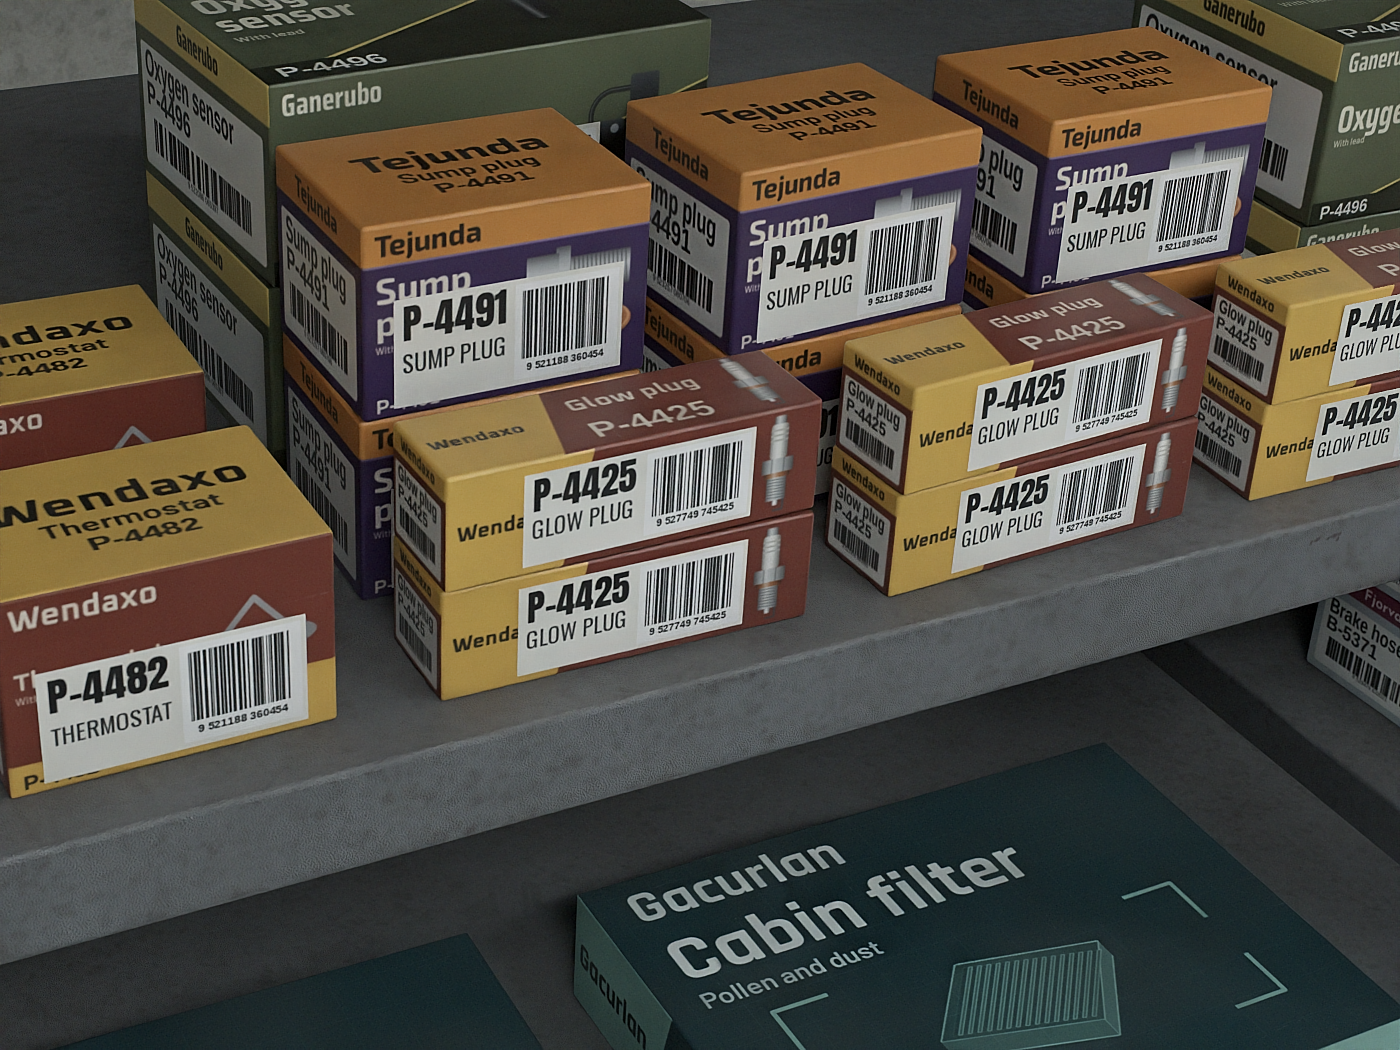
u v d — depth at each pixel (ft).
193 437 1.867
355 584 1.989
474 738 1.832
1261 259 2.196
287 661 1.789
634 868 3.391
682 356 2.099
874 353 1.985
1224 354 2.201
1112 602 2.105
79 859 1.705
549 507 1.821
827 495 2.172
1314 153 2.279
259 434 2.164
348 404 1.924
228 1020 2.841
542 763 1.873
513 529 1.817
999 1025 2.909
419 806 1.833
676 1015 2.892
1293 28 2.270
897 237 2.074
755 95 2.110
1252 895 3.152
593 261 1.935
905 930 3.052
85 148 2.780
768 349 2.059
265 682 1.788
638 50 2.154
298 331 1.992
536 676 1.898
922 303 2.125
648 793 3.543
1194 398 2.126
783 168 1.975
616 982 3.017
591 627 1.898
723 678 1.925
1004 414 1.999
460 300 1.888
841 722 2.011
